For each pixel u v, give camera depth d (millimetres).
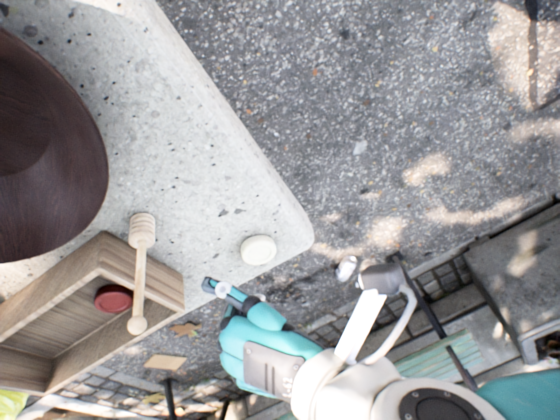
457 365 1416
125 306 385
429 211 1616
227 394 2410
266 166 345
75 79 243
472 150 1427
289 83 1077
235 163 316
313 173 1324
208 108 281
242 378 240
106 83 250
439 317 2114
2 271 338
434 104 1243
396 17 1020
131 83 253
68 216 269
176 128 282
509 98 1297
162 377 2066
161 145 289
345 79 1109
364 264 1777
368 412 174
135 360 1887
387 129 1268
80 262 320
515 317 1553
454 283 2098
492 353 1894
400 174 1426
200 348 1951
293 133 1193
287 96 1103
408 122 1269
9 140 258
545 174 1626
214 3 898
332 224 1532
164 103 268
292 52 1020
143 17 233
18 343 403
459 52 1134
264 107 1109
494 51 1159
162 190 317
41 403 1961
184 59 262
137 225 318
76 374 397
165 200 325
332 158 1298
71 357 417
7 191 275
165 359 1929
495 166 1518
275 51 1008
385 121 1244
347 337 208
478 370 1886
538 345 1653
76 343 425
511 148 1468
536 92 1306
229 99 1068
